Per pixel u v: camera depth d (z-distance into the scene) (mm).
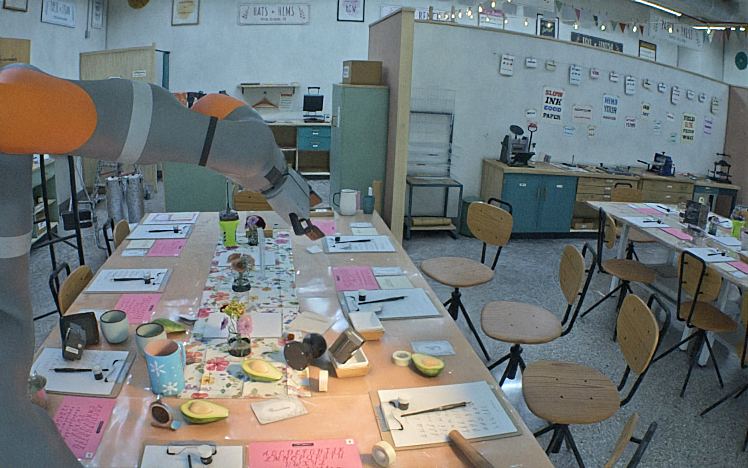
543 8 4948
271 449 1056
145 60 5984
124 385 1224
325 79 7611
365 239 2456
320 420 1173
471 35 4890
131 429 1059
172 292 1812
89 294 1734
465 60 4971
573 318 2166
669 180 5204
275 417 1167
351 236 2532
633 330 1675
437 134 5187
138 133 693
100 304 1665
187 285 1882
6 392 622
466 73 5019
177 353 1202
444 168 4878
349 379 1351
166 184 4069
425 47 4862
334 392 1289
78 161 6113
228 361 1394
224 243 2319
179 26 6913
